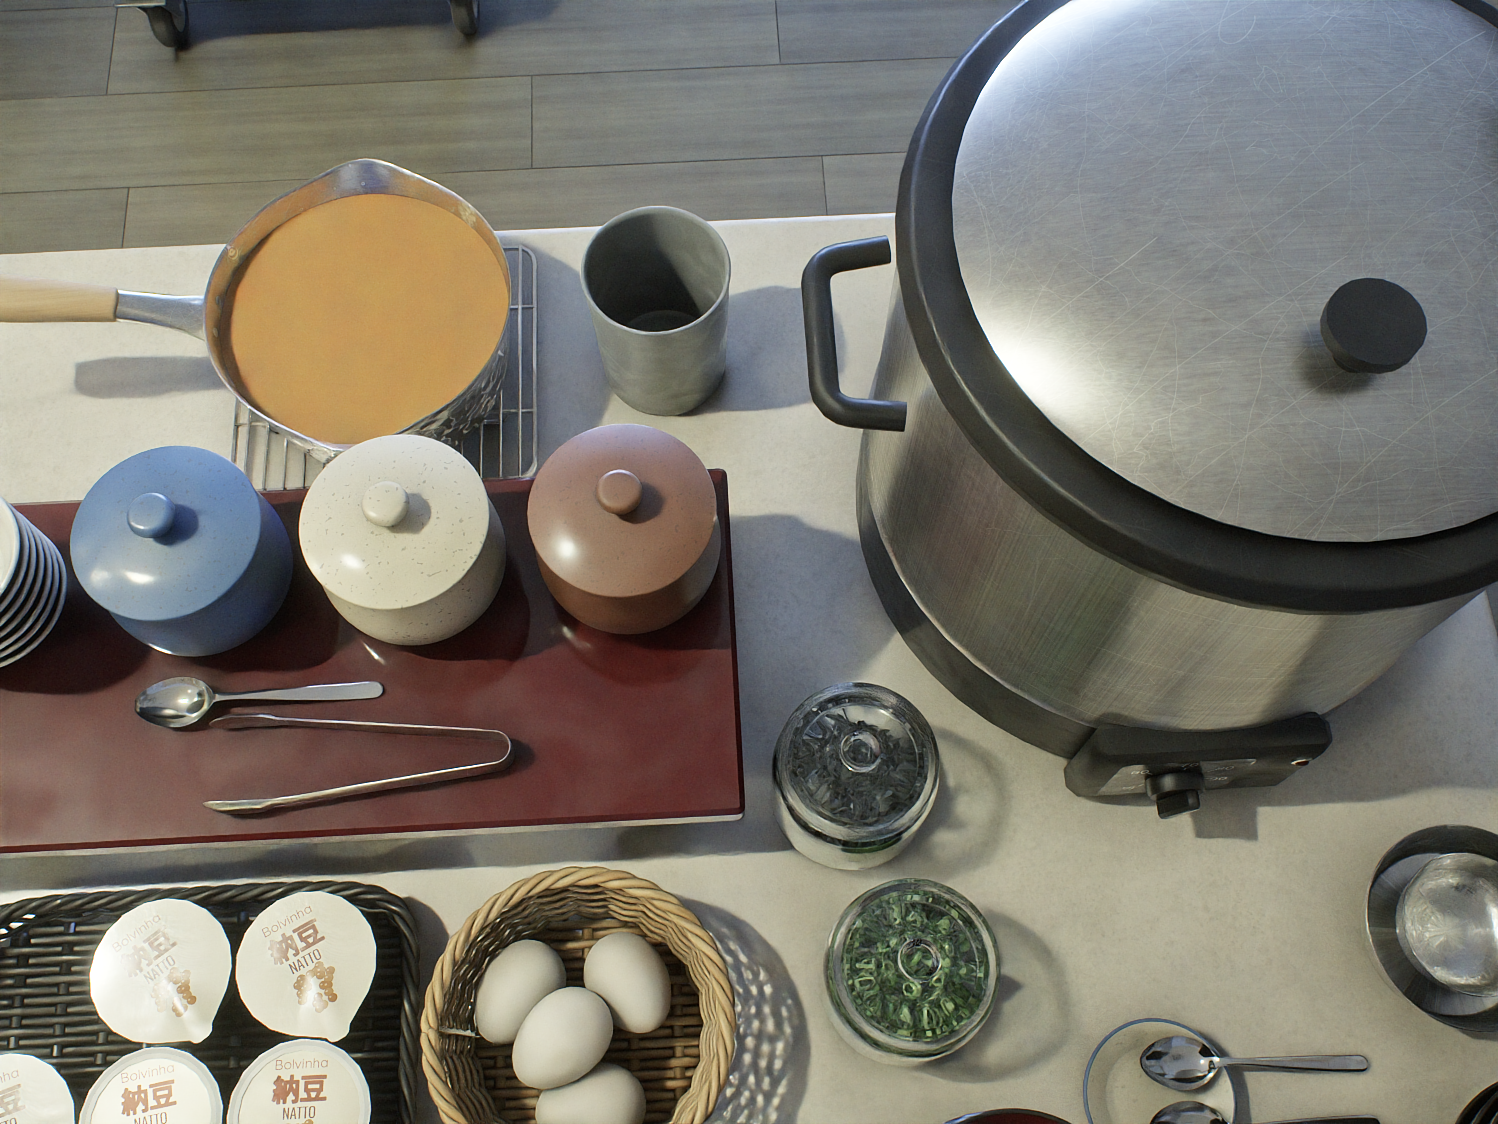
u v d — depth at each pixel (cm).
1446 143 61.9
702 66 203.6
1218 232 60.3
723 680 80.6
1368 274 59.5
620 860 84.5
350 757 79.0
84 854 78.8
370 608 73.8
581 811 78.0
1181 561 58.6
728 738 79.4
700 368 90.2
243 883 84.0
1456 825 82.0
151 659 81.0
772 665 88.7
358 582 73.8
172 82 202.7
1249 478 58.1
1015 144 63.5
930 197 64.6
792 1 207.7
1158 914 83.4
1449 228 60.4
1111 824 85.3
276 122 200.2
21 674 80.7
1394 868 84.2
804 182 196.7
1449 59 64.4
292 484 93.0
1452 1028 81.2
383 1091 79.5
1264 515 58.0
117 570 73.8
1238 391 58.5
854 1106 79.7
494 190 196.3
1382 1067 80.4
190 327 87.2
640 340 85.3
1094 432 59.3
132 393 95.4
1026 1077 80.3
